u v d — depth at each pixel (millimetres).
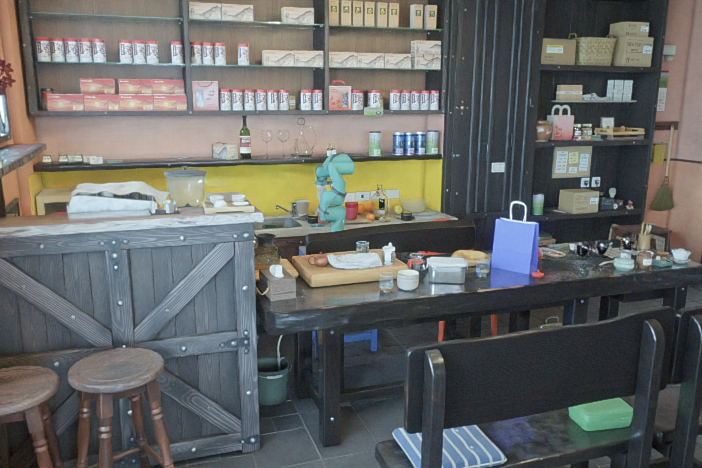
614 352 2069
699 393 2155
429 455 1835
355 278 3074
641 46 5099
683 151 5782
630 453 2177
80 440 2370
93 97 3851
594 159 5547
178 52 3967
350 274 3060
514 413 1985
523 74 4739
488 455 2050
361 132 4792
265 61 4152
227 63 4339
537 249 3304
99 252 2534
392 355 4011
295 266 3270
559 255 3592
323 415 2917
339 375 2894
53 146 4111
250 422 2884
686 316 2142
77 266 2518
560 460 2127
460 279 3076
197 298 2708
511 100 4735
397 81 4778
